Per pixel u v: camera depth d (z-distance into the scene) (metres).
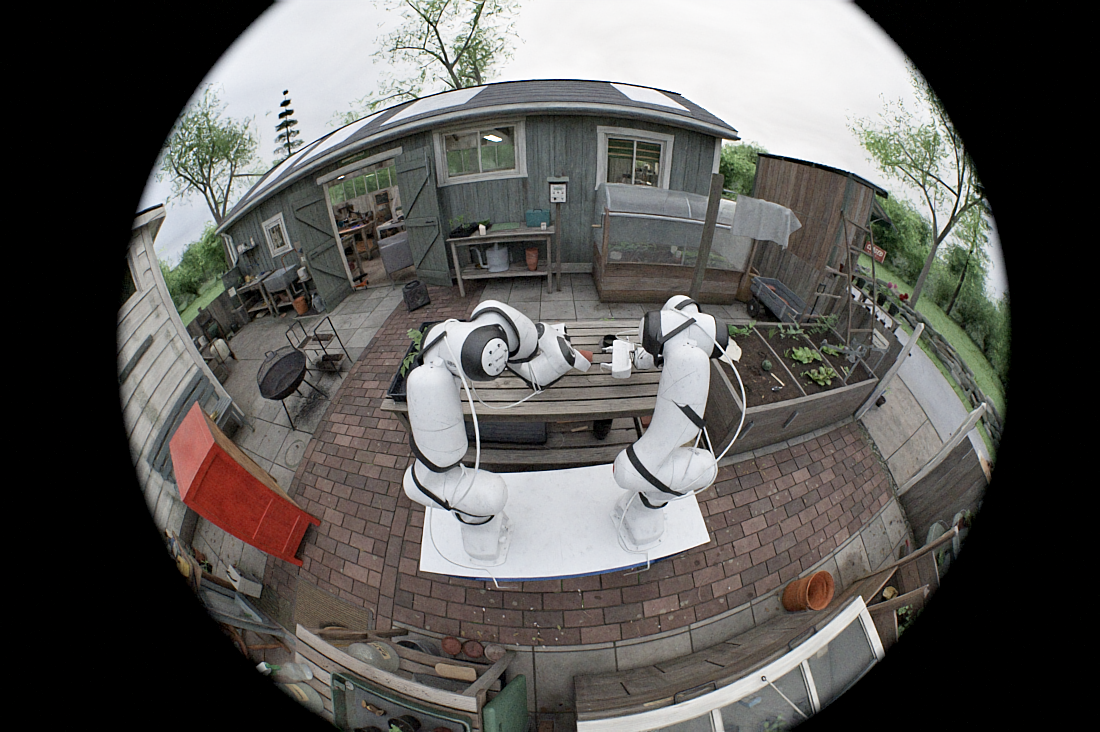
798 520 1.086
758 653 0.350
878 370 1.360
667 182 3.024
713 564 1.024
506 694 0.303
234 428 1.308
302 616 0.449
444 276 3.470
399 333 2.733
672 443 0.499
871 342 1.369
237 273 2.664
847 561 0.681
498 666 0.477
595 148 2.765
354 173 5.073
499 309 0.547
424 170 2.559
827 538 0.896
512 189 3.069
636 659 0.648
